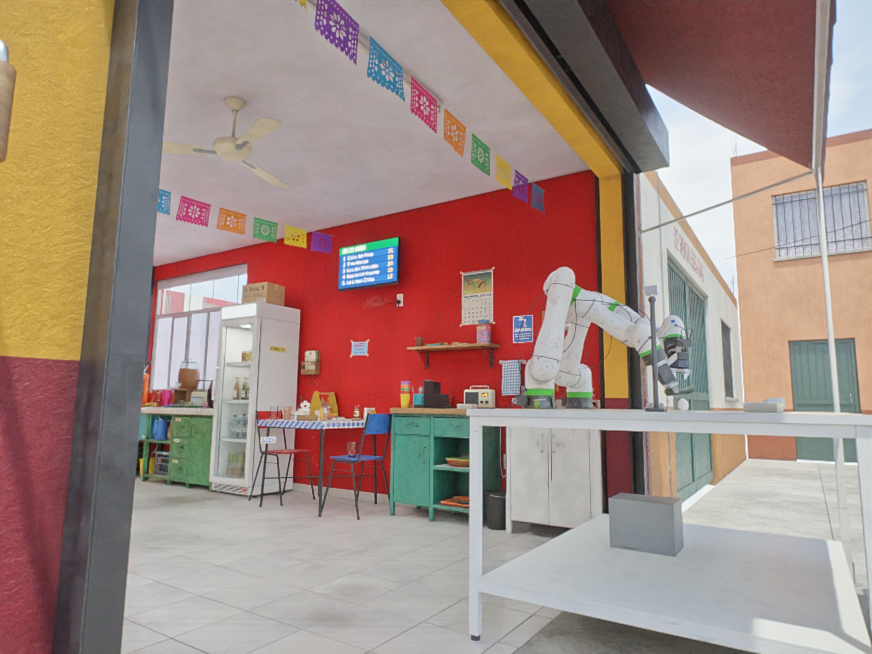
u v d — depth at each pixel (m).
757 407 2.050
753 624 1.716
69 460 0.852
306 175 4.497
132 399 0.858
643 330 2.487
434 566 3.091
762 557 2.492
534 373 2.464
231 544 3.512
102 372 0.829
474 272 4.780
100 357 0.837
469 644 2.089
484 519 4.382
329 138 3.864
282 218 5.553
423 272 5.081
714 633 1.693
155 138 0.915
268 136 3.847
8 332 0.797
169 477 5.940
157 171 0.915
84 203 0.894
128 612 2.361
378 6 2.576
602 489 3.788
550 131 3.726
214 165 4.330
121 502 0.834
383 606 2.470
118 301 0.849
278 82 3.197
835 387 3.003
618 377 3.615
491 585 2.107
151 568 2.987
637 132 3.193
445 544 3.584
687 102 3.694
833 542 2.791
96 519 0.804
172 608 2.413
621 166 3.787
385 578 2.866
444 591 2.678
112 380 0.834
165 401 6.216
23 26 0.837
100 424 0.816
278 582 2.787
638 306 3.604
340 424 4.594
